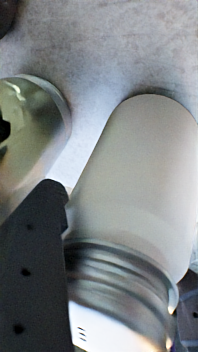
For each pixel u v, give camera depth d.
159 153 0.070
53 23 0.118
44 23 0.121
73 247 0.055
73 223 0.065
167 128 0.082
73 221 0.065
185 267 0.055
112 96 0.126
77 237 0.059
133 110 0.098
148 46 0.101
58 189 0.059
